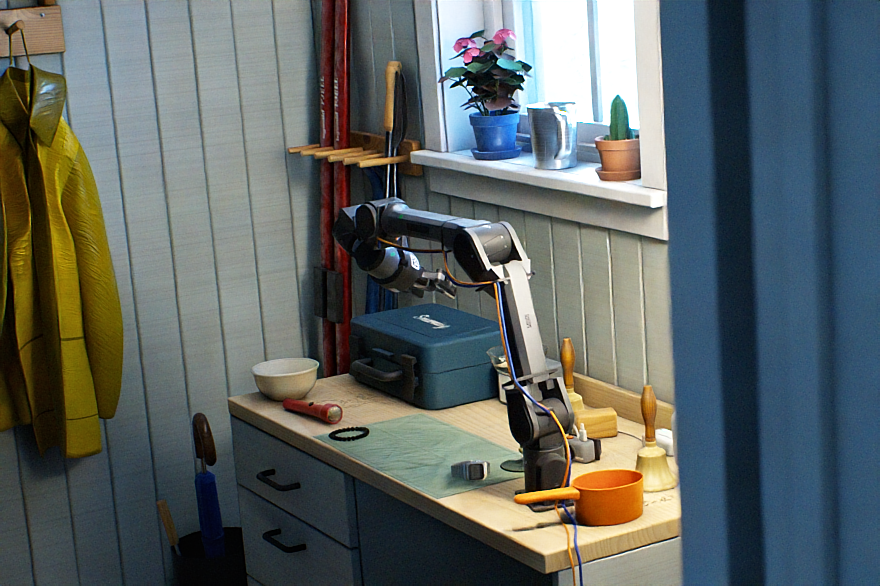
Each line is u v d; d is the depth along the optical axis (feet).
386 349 11.355
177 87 12.789
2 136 11.965
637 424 10.508
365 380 11.686
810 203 3.385
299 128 13.347
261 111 13.163
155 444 13.134
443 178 11.996
